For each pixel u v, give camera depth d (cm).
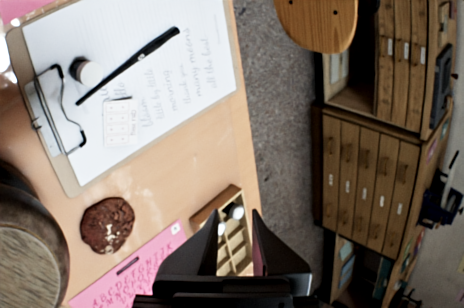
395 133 197.1
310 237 300.2
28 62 38.9
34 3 36.7
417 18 154.6
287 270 17.2
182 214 67.6
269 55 190.5
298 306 15.7
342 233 268.8
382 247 247.1
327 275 365.6
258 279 16.6
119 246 56.9
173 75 55.4
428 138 187.8
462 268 269.7
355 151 222.2
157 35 50.8
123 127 50.8
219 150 69.1
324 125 229.2
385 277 267.6
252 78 187.1
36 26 37.7
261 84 193.5
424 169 194.4
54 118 43.8
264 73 192.4
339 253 299.5
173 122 58.4
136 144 54.7
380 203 228.1
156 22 49.9
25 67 38.8
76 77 42.2
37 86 40.3
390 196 219.6
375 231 238.3
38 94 40.9
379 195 225.7
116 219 54.5
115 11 44.8
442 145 219.3
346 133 220.1
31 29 37.4
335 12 81.3
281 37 192.6
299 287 17.2
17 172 40.8
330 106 227.5
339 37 83.6
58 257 36.8
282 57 198.7
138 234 61.4
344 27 81.8
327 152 239.1
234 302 15.4
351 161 228.5
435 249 285.2
